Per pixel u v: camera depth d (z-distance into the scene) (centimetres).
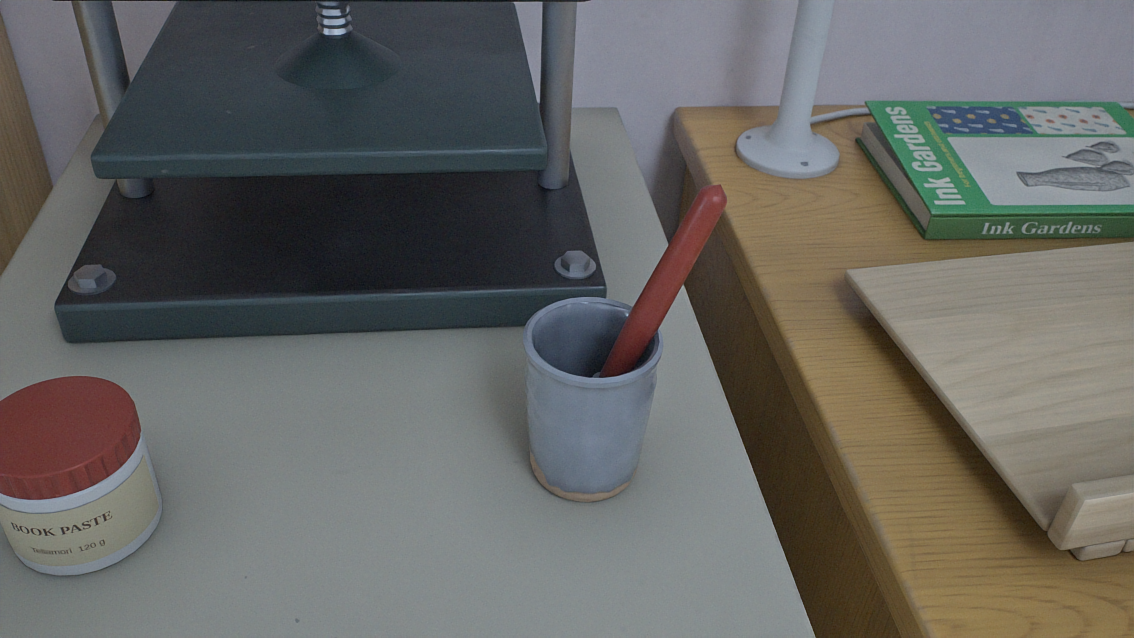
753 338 72.9
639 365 49.2
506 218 65.7
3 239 75.6
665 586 45.8
